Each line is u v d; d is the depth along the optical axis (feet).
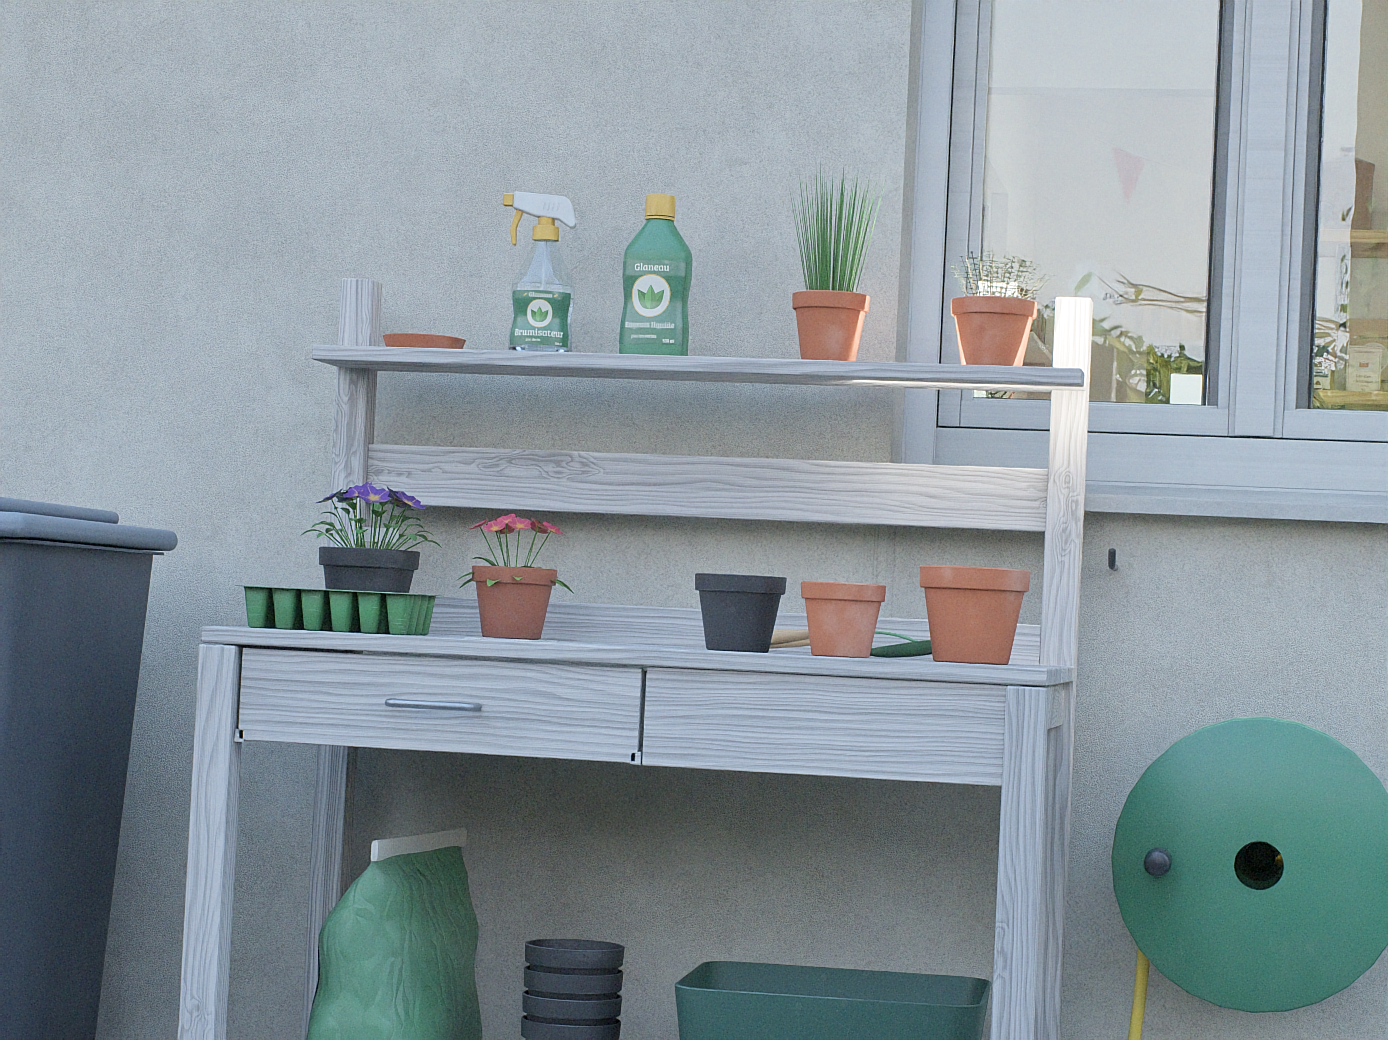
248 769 13.245
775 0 12.937
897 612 12.713
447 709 11.123
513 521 12.249
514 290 12.583
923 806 12.654
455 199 13.177
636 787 12.899
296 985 13.157
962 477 12.428
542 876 12.963
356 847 13.132
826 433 12.808
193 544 13.342
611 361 12.332
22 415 13.529
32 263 13.553
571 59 13.103
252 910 13.212
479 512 13.092
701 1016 11.153
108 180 13.500
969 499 12.419
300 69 13.345
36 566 11.298
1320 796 11.703
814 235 12.419
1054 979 12.206
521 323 12.547
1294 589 12.395
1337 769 11.695
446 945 11.855
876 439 12.764
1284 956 11.702
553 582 12.297
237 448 13.322
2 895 11.267
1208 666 12.449
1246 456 13.007
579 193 13.069
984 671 10.839
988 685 10.862
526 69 13.141
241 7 13.413
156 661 13.351
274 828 13.209
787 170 12.893
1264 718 12.192
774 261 12.886
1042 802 10.819
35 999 11.726
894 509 12.478
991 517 12.397
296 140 13.334
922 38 13.186
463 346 12.749
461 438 13.123
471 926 12.148
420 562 13.134
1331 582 12.367
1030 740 10.784
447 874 12.105
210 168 13.407
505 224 13.128
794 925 12.739
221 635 11.412
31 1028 11.712
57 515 11.863
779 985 12.063
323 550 12.317
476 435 13.110
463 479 12.847
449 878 12.108
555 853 12.956
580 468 12.749
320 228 13.293
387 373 13.202
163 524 13.374
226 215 13.382
